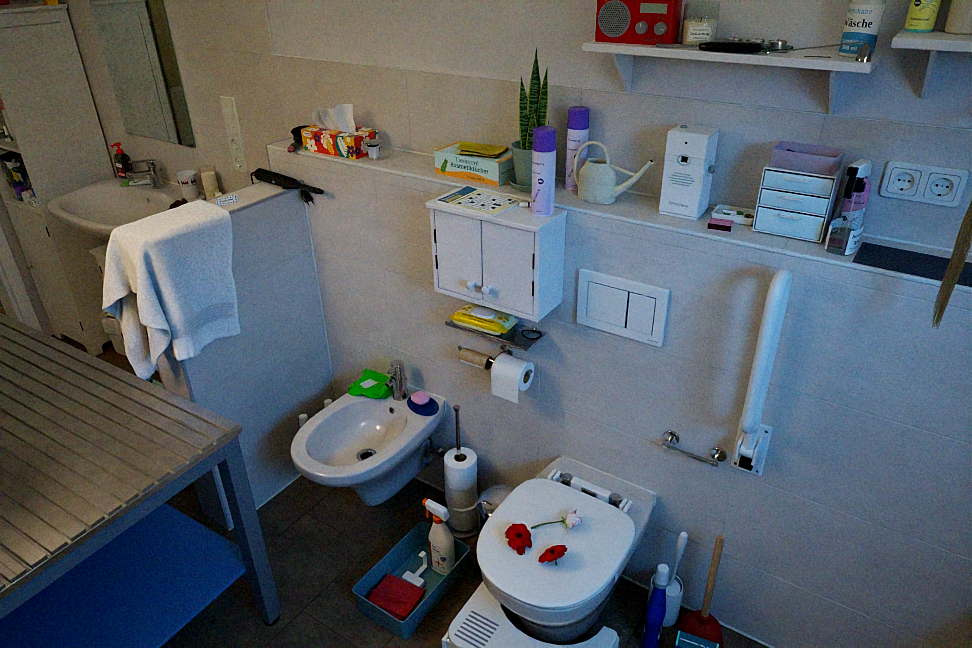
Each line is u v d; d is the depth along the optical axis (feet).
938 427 4.890
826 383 5.215
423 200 6.716
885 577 5.632
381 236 7.263
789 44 4.968
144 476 5.254
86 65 10.122
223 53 8.343
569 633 6.147
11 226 11.111
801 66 4.582
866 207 5.106
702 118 5.498
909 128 4.747
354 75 7.333
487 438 7.684
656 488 6.606
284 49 7.792
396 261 7.296
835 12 4.731
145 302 6.323
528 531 5.977
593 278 5.939
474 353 6.868
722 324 5.491
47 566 4.632
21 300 11.485
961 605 5.364
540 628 6.057
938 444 4.941
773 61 4.663
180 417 5.889
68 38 9.864
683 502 6.492
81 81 10.159
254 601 7.197
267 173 7.615
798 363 5.273
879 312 4.785
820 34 4.835
